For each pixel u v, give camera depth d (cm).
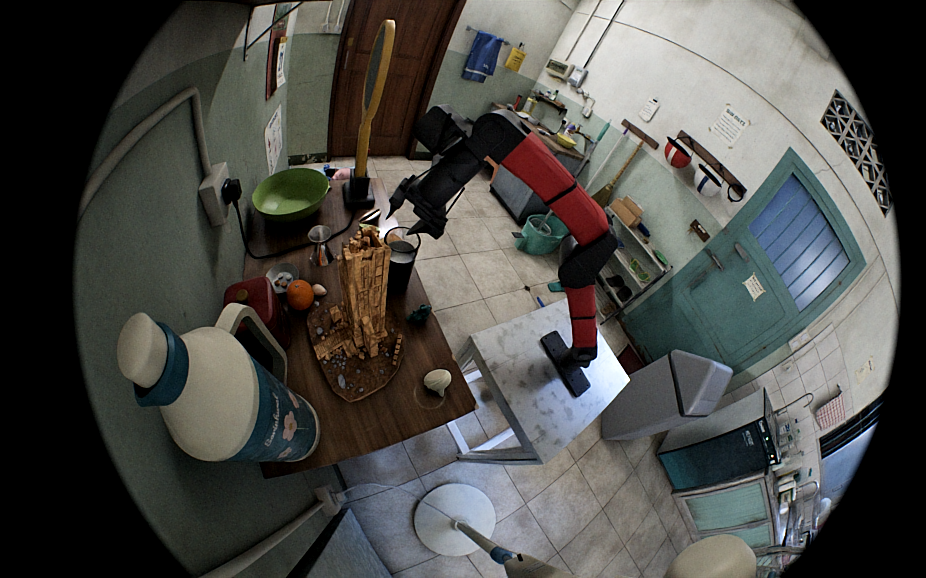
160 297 10.9
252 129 40.4
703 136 112.3
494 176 257.6
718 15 50.3
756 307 103.5
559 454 116.2
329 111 154.5
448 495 83.7
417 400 42.1
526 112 217.2
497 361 59.3
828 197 41.3
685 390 90.1
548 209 238.3
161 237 11.3
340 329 40.9
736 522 55.1
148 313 8.5
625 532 88.6
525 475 103.4
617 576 15.7
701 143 115.6
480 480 95.7
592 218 33.7
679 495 105.2
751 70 57.3
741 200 102.5
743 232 106.3
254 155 46.0
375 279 30.6
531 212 229.4
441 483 89.2
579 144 203.5
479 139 28.9
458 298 158.1
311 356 38.4
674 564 9.2
